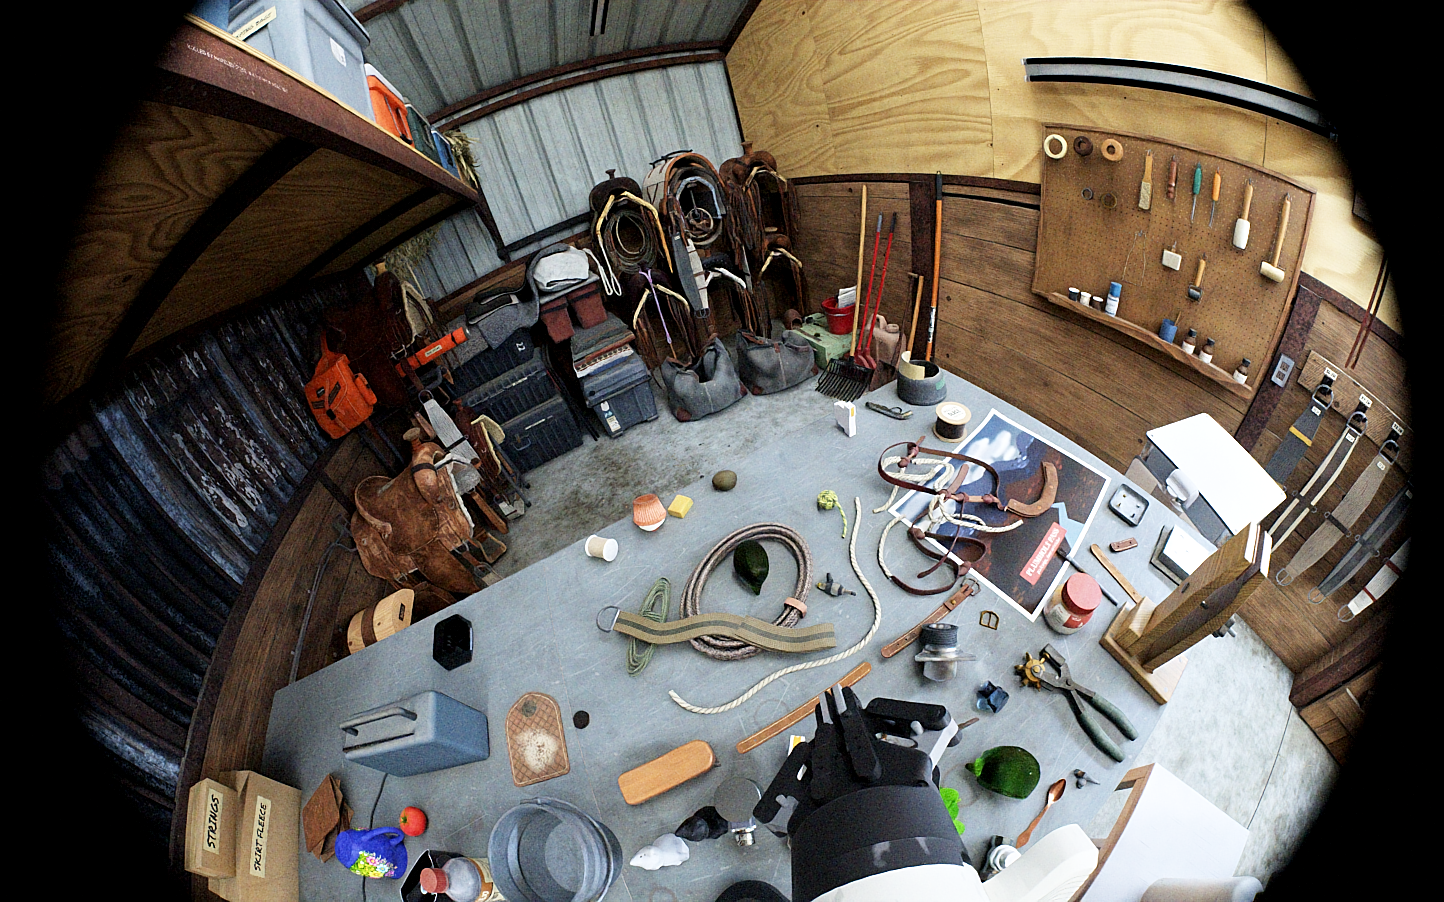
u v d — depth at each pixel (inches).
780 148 98.49
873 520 28.38
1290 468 16.19
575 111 85.98
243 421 33.81
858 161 77.18
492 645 26.77
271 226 22.54
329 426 53.87
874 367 102.92
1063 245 44.66
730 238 102.94
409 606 46.33
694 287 106.29
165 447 17.57
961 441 32.01
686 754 17.41
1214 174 14.79
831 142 80.42
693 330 115.48
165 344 16.61
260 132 9.09
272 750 17.26
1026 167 43.21
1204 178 16.55
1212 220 18.58
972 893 2.29
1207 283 23.58
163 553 14.57
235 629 21.86
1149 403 41.43
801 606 23.34
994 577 21.86
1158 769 9.72
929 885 2.53
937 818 3.76
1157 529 18.66
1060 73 25.34
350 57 15.56
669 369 107.62
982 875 9.07
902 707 6.86
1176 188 21.43
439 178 45.10
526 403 103.25
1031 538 22.87
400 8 26.81
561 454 115.97
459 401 80.21
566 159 94.21
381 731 15.57
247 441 35.55
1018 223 51.36
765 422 103.57
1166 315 32.38
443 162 56.73
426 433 74.17
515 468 101.48
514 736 20.46
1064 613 16.62
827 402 104.11
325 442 57.97
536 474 111.11
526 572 32.30
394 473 76.88
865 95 62.00
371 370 59.23
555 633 26.84
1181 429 26.54
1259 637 21.36
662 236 95.15
